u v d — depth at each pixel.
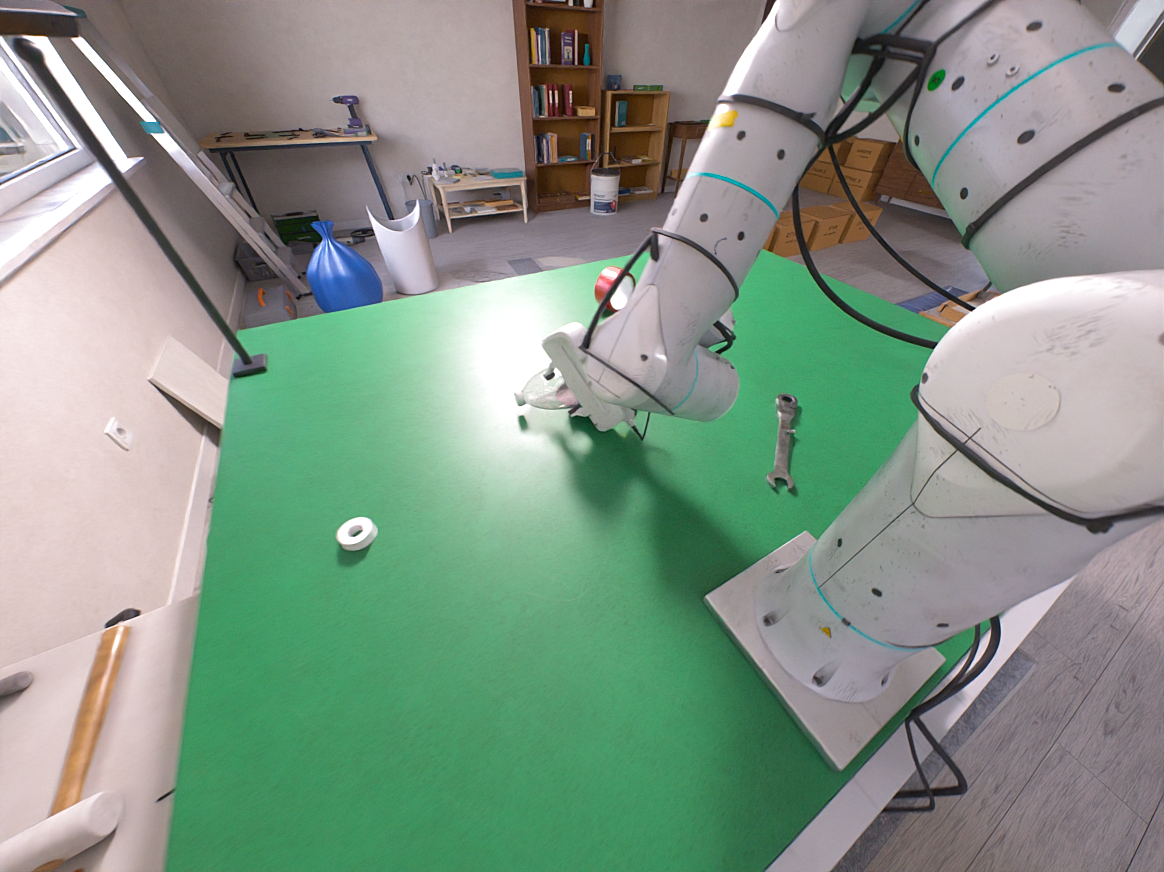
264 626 0.464
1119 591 1.346
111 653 0.612
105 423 1.177
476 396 0.789
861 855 0.873
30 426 0.947
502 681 0.431
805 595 0.394
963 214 0.285
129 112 2.080
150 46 2.658
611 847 0.341
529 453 0.680
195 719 0.398
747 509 0.607
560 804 0.361
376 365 0.857
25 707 0.578
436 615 0.480
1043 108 0.237
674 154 5.040
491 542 0.554
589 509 0.599
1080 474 0.176
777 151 0.335
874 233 0.368
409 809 0.355
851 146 5.280
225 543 0.540
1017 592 0.250
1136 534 1.518
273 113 3.135
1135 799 0.953
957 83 0.272
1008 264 0.262
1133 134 0.213
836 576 0.348
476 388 0.807
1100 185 0.218
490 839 0.343
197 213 2.516
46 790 0.514
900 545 0.283
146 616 0.677
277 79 3.033
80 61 1.775
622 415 0.668
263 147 2.842
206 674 0.427
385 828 0.346
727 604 0.481
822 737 0.387
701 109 4.837
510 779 0.372
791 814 0.359
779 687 0.418
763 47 0.323
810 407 0.793
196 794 0.357
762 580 0.499
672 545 0.558
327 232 2.264
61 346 1.120
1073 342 0.173
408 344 0.922
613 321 0.415
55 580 0.874
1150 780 0.979
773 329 1.023
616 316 0.414
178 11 2.626
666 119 4.423
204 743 0.384
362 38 3.115
